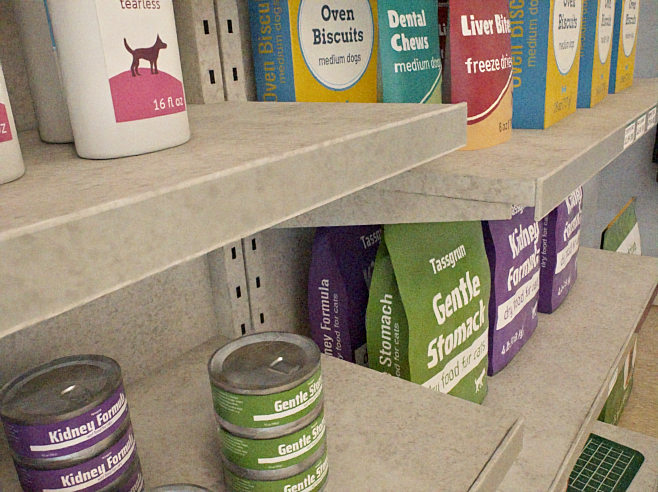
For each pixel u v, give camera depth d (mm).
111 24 306
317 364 429
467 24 560
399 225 656
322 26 668
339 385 599
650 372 1974
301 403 418
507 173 492
